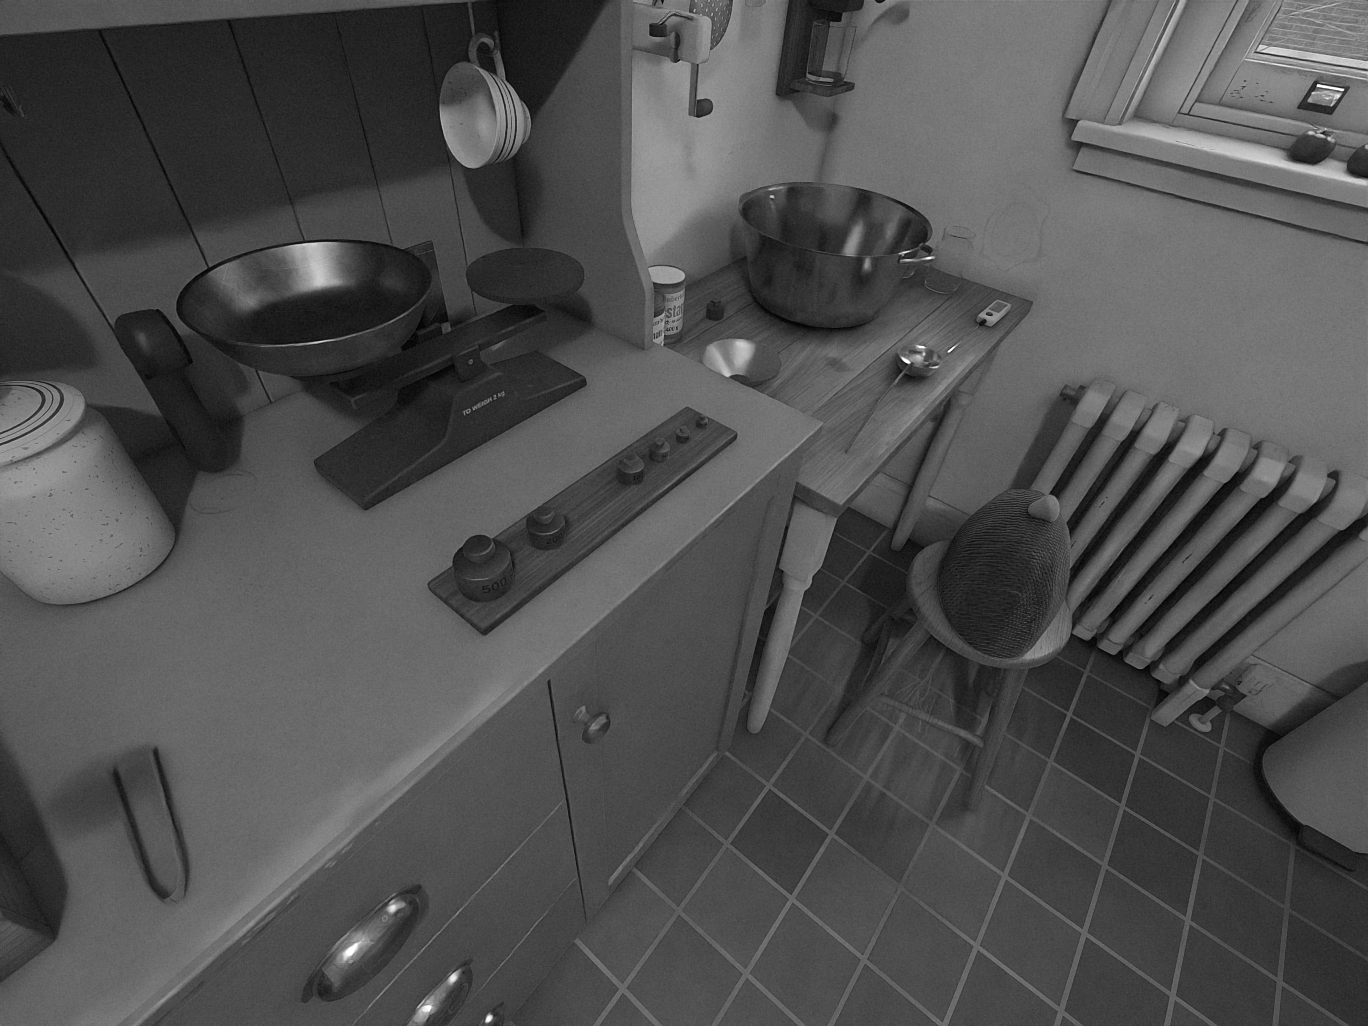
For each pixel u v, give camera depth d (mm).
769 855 1276
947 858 1293
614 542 617
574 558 585
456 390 647
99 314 576
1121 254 1256
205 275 531
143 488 540
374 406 743
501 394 690
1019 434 1570
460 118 658
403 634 530
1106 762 1460
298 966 465
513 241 888
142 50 517
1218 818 1385
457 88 638
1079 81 1140
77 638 509
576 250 845
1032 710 1542
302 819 425
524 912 812
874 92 1376
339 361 496
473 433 685
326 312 590
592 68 685
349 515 620
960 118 1304
